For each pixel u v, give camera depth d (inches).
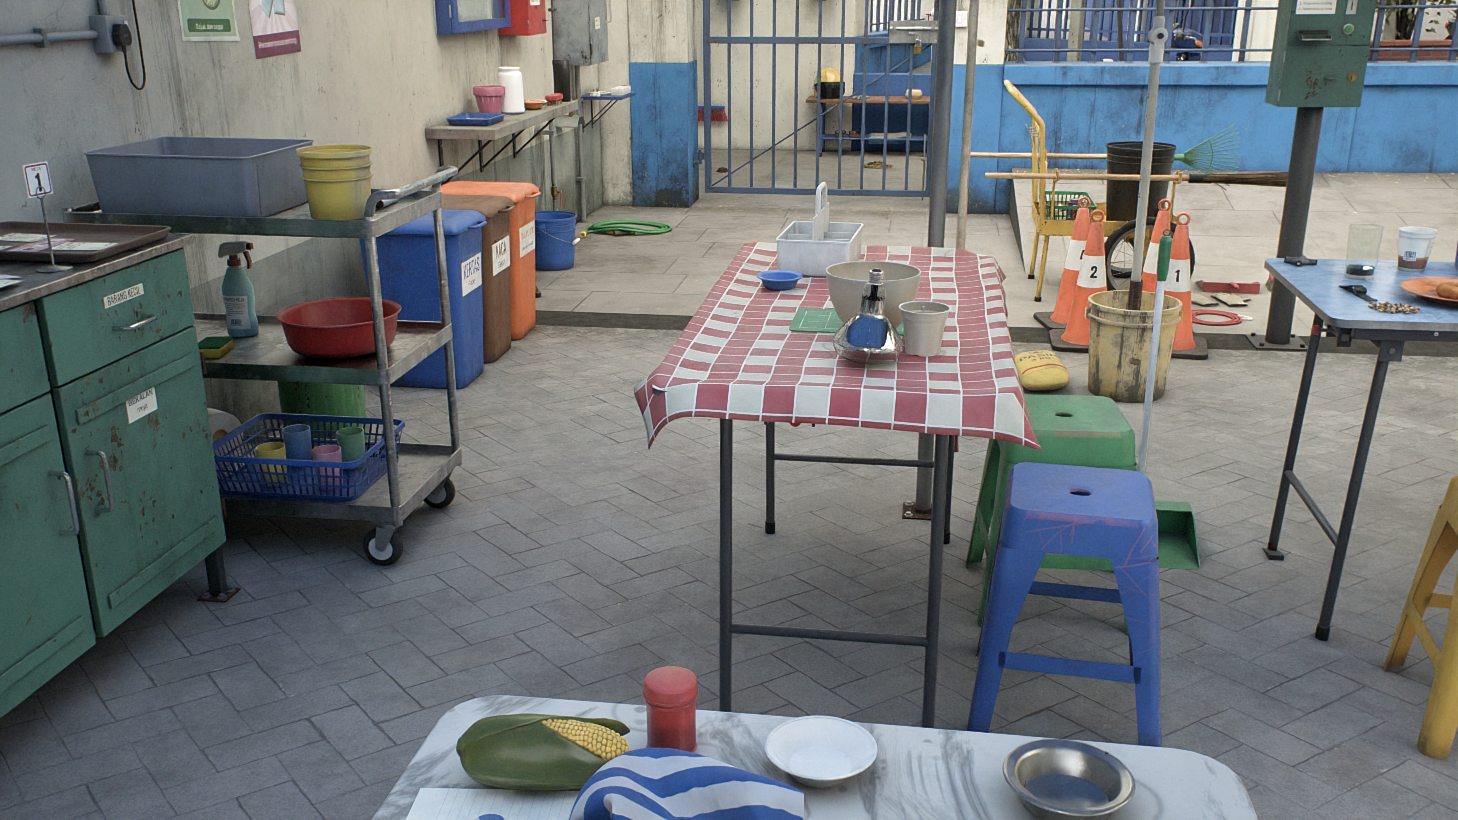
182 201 120.01
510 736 41.35
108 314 101.41
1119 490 98.10
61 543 97.20
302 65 169.50
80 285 98.01
